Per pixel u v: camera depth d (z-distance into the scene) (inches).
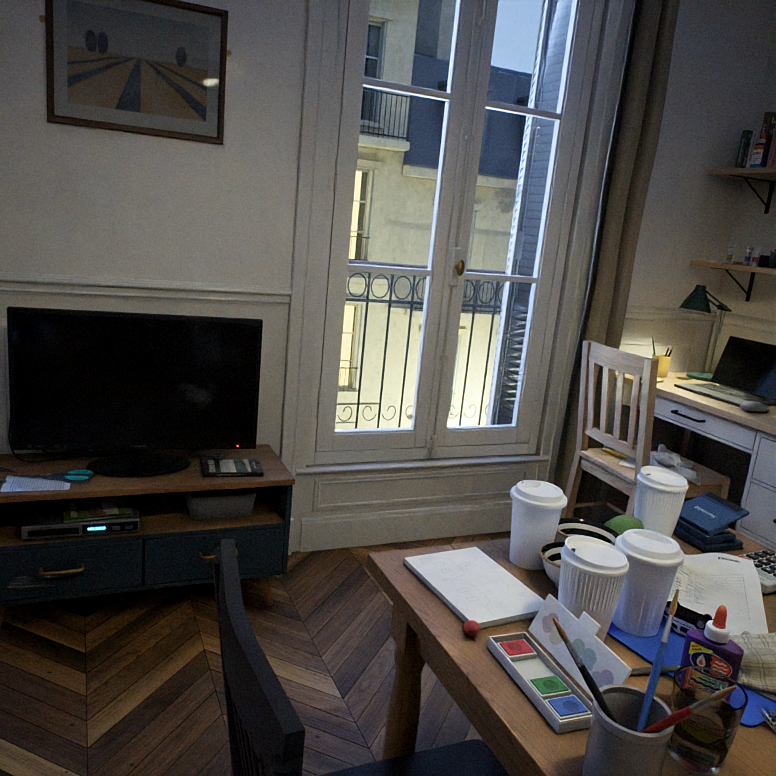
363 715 75.09
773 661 36.99
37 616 86.93
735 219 128.37
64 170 84.79
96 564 82.64
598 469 111.87
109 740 68.23
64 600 90.79
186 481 85.32
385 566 45.87
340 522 111.43
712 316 131.38
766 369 112.62
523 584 44.29
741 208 127.20
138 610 90.21
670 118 117.27
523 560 47.29
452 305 110.82
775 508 96.26
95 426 85.16
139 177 88.18
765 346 113.89
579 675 34.64
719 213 126.64
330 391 107.07
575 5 107.26
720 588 47.27
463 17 100.46
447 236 108.16
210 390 88.13
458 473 118.46
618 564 37.99
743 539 55.96
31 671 76.86
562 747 31.09
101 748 67.15
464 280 111.56
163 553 85.52
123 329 83.30
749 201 125.68
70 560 81.33
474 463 118.21
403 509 116.19
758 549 54.31
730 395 111.44
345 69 95.88
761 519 98.25
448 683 41.58
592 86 111.20
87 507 84.25
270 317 99.25
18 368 81.03
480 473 120.15
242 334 87.53
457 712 76.99
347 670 82.31
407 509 116.47
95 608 89.71
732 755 31.64
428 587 43.54
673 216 122.73
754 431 99.18
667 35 106.87
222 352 87.37
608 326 117.60
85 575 82.46
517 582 44.47
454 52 101.57
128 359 84.32
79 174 85.51
